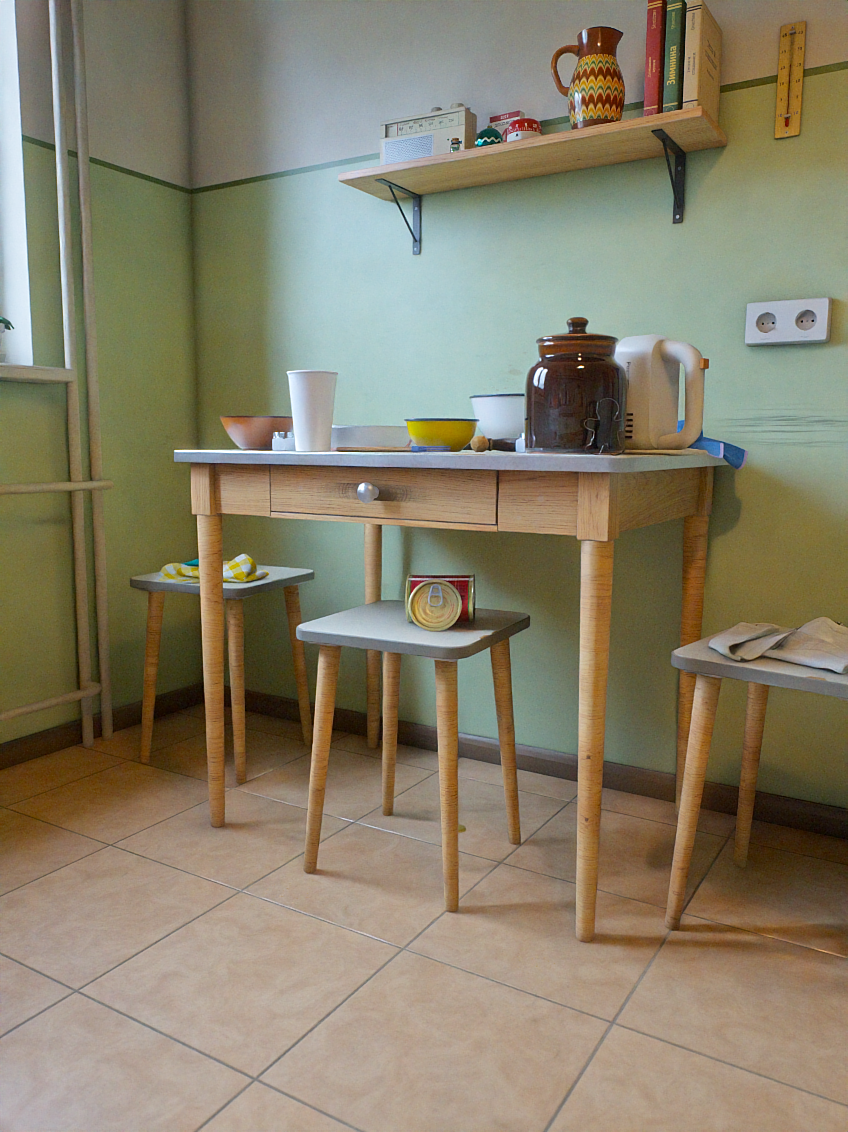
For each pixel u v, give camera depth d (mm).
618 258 1877
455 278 2081
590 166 1874
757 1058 1129
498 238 2014
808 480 1732
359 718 2356
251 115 2338
